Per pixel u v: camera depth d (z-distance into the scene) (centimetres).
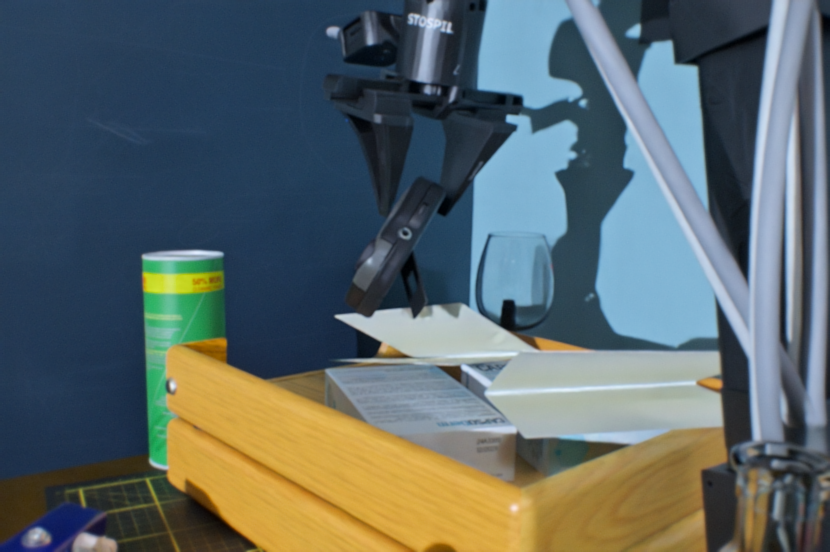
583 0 23.4
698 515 46.2
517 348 65.8
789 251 27.9
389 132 50.7
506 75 99.5
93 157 80.0
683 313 78.6
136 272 84.0
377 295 53.1
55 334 80.5
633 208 83.3
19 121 76.0
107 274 82.4
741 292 25.7
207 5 84.0
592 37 23.6
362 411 48.2
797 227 27.7
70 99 78.1
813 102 27.3
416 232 53.4
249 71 87.5
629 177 83.5
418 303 55.4
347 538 43.6
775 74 24.8
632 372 49.5
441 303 106.4
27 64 75.6
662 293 80.7
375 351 101.7
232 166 88.0
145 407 86.6
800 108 29.3
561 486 35.8
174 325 63.7
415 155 100.8
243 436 51.6
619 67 23.6
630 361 46.2
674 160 24.2
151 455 66.3
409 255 55.9
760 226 22.7
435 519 37.9
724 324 32.4
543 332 96.5
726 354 32.4
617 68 23.6
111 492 60.7
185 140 84.8
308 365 96.8
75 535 45.7
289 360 95.3
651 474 40.6
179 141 84.4
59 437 82.1
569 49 89.8
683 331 78.8
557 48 91.4
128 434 86.0
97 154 80.2
